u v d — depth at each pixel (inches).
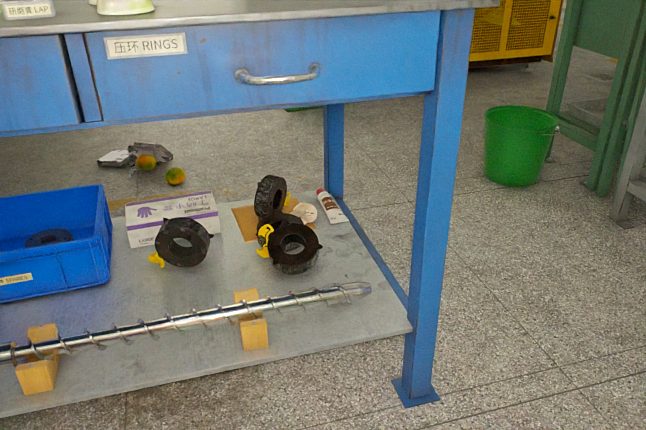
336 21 30.40
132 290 48.91
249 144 100.65
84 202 56.84
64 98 28.43
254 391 48.70
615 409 46.42
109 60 28.15
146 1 27.94
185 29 28.44
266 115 114.91
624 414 45.95
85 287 49.40
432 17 31.81
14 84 27.47
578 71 142.46
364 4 29.67
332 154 62.84
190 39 28.74
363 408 46.87
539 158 81.54
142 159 88.91
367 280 49.76
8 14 26.48
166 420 46.04
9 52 26.74
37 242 53.21
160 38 28.26
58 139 104.21
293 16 28.40
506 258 66.69
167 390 48.93
